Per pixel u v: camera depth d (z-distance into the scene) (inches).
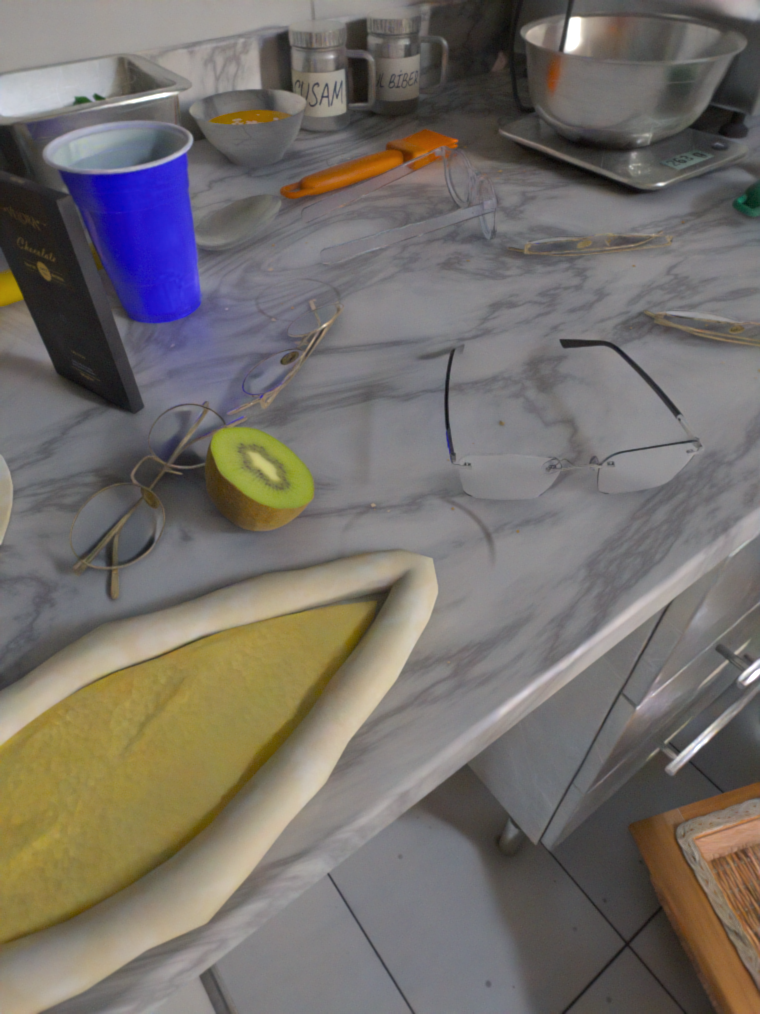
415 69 31.14
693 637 20.87
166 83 23.41
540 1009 35.55
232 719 10.37
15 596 12.55
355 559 12.28
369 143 29.65
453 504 14.04
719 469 14.71
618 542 13.28
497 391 16.80
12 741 10.19
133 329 19.08
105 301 14.28
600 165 25.54
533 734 30.36
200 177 27.10
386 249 22.38
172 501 14.25
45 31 25.75
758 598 24.85
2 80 23.73
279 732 10.25
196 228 22.64
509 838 38.67
